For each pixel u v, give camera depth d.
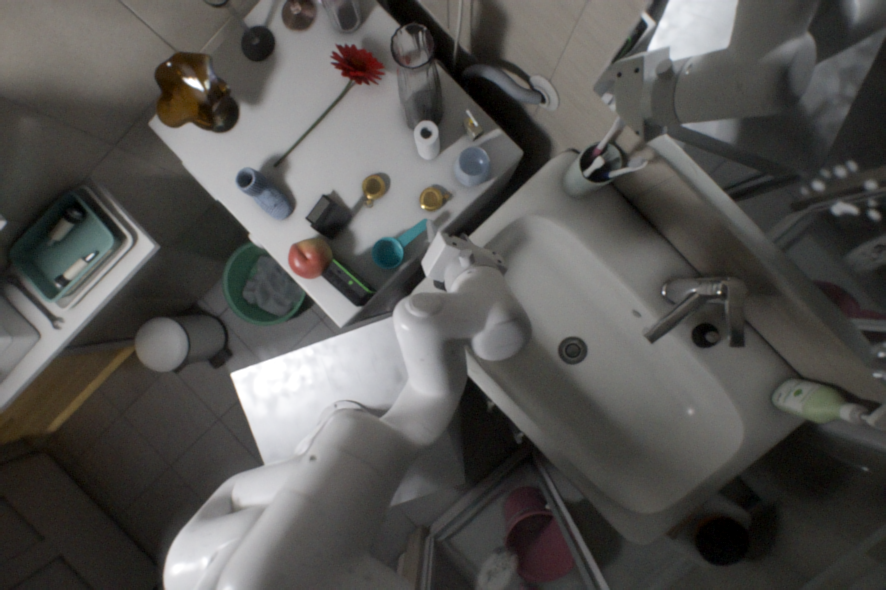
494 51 0.700
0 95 0.629
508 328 0.402
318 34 0.754
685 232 0.658
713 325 0.716
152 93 0.810
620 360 0.866
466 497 1.593
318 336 1.652
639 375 0.863
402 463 0.318
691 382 0.799
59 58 0.646
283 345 1.667
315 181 0.768
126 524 1.764
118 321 1.368
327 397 0.838
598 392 0.873
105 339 1.396
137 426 1.738
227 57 0.771
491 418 1.609
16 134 0.687
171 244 1.248
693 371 0.762
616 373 0.868
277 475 0.543
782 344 0.682
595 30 0.487
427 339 0.390
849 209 0.226
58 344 0.878
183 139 0.786
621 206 0.719
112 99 0.760
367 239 0.765
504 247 0.840
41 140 0.725
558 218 0.729
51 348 0.880
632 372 0.864
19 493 1.580
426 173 0.750
